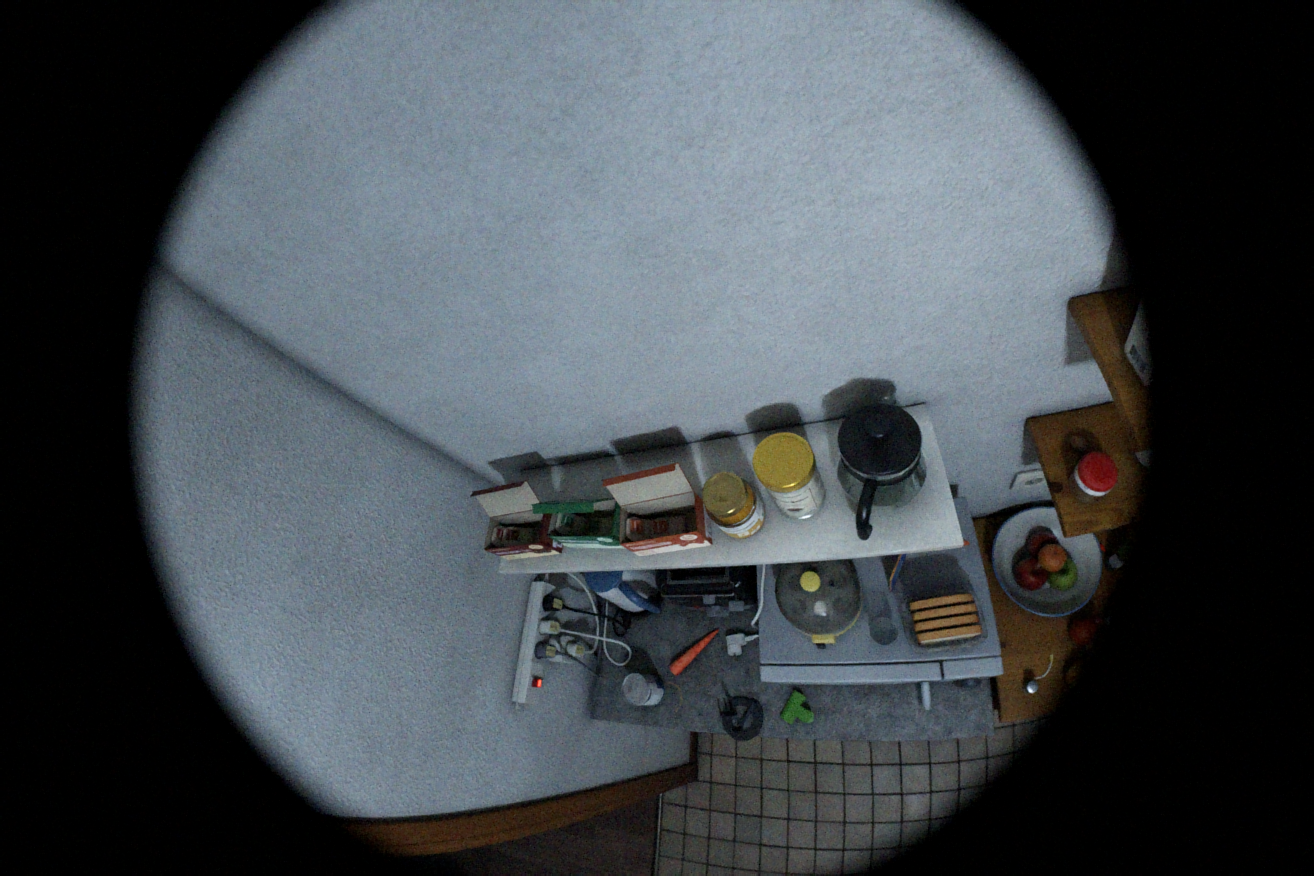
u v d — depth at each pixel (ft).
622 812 5.784
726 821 5.206
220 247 1.633
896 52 0.974
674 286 1.701
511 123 1.222
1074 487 1.891
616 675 4.024
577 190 1.395
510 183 1.386
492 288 1.778
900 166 1.226
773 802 5.108
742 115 1.161
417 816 2.305
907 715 2.896
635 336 1.956
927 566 2.653
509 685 3.242
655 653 3.975
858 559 2.871
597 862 5.513
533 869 5.760
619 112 1.182
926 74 1.003
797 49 1.006
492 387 2.384
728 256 1.565
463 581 3.081
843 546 2.030
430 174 1.367
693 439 2.695
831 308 1.728
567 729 3.699
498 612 3.310
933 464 2.020
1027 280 1.497
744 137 1.212
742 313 1.791
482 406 2.558
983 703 2.699
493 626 3.236
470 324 1.970
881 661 2.511
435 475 3.047
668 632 4.023
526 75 1.108
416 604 2.709
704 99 1.135
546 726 3.484
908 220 1.371
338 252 1.654
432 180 1.385
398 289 1.812
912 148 1.175
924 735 2.777
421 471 2.950
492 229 1.539
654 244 1.548
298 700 1.945
